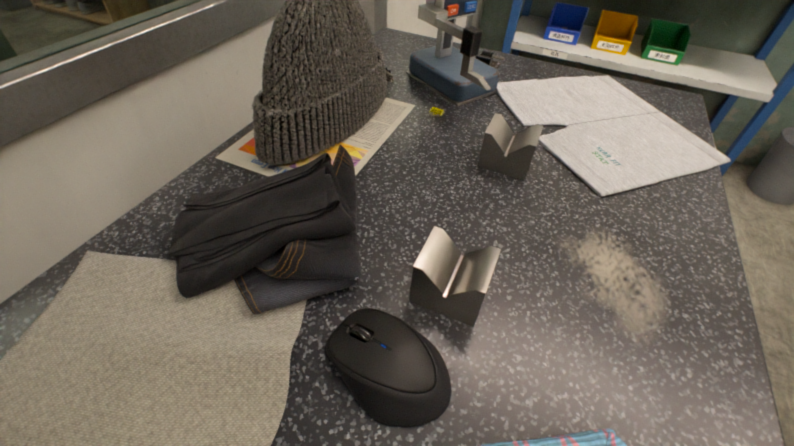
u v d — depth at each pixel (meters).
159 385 0.286
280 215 0.365
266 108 0.441
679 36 1.700
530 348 0.327
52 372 0.292
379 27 0.935
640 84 0.689
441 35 0.615
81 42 0.447
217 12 0.565
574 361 0.321
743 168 1.986
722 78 1.539
